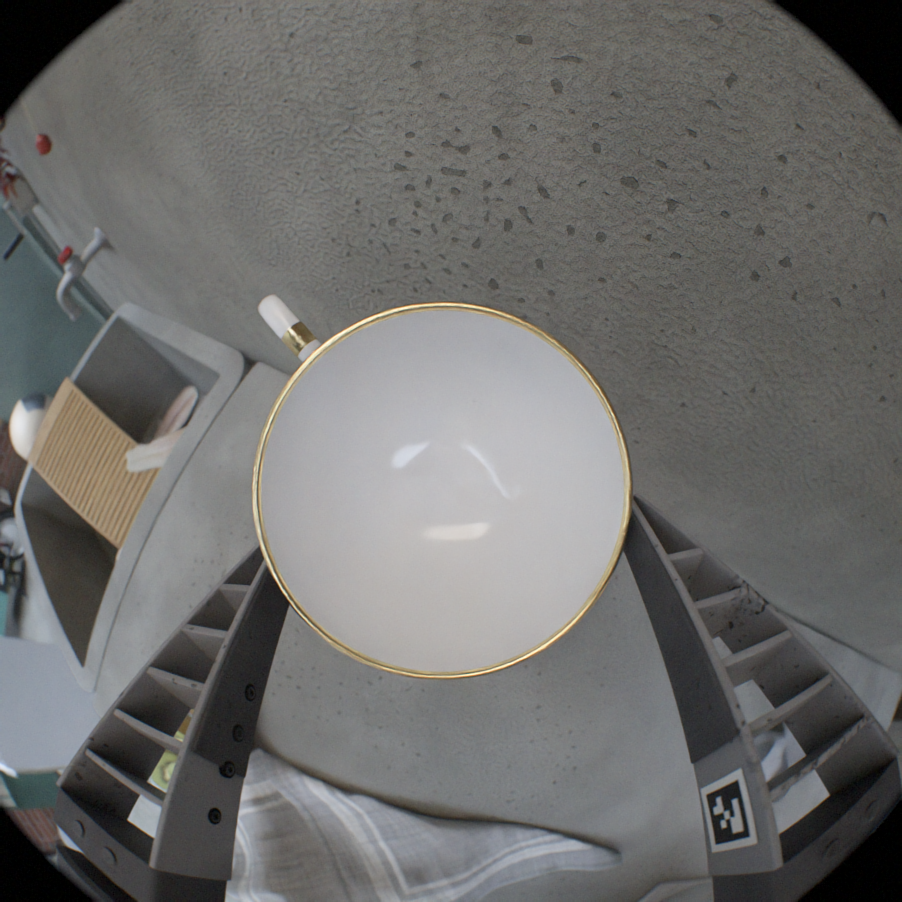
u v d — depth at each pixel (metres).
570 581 0.101
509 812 0.225
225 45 0.052
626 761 0.232
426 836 0.202
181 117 0.095
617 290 0.117
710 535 0.231
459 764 0.251
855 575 0.137
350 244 0.165
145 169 0.143
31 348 0.922
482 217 0.118
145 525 0.360
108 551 0.660
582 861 0.178
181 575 0.333
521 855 0.197
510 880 0.183
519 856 0.196
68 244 0.431
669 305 0.108
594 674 0.271
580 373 0.089
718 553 0.247
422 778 0.247
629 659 0.272
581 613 0.088
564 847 0.193
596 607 0.293
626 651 0.275
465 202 0.115
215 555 0.339
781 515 0.158
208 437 0.394
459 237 0.133
